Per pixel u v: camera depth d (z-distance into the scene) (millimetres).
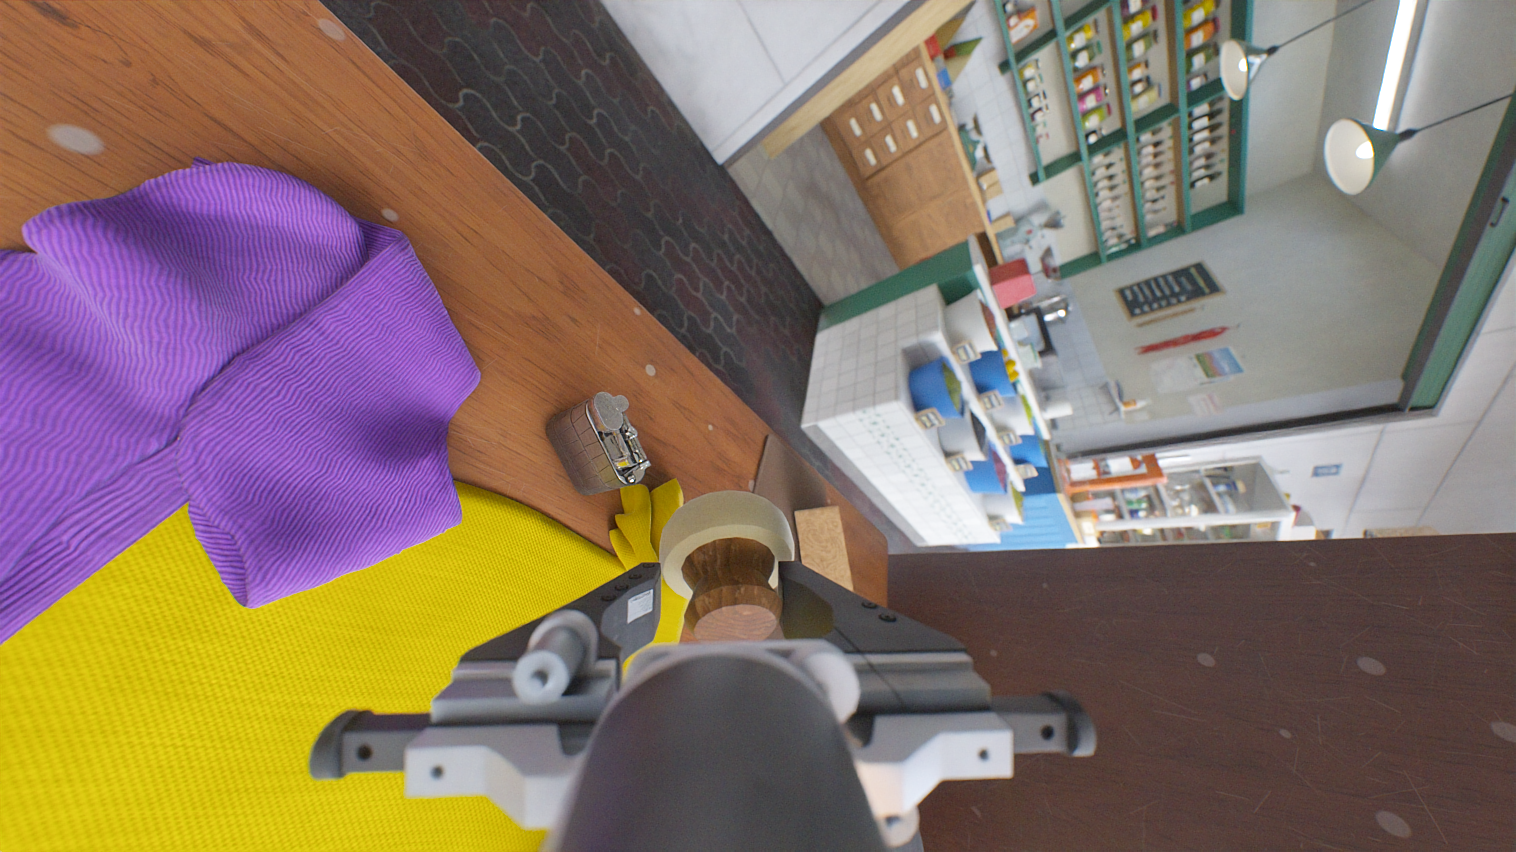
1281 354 2919
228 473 167
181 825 146
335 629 186
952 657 111
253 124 206
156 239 162
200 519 162
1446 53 2238
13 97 157
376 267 215
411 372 225
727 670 77
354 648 189
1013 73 3229
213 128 195
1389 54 2540
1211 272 3508
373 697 189
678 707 68
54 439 142
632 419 338
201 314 167
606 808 53
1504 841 295
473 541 233
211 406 167
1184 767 398
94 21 176
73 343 151
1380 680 359
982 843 452
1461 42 2156
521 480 261
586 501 291
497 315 275
